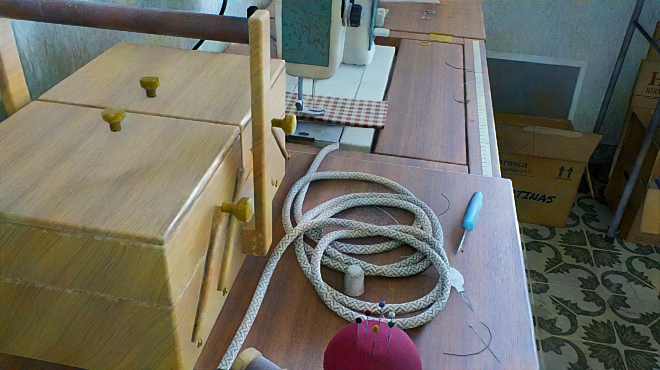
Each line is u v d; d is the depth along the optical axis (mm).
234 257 467
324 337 432
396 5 1243
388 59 972
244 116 447
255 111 413
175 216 336
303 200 580
